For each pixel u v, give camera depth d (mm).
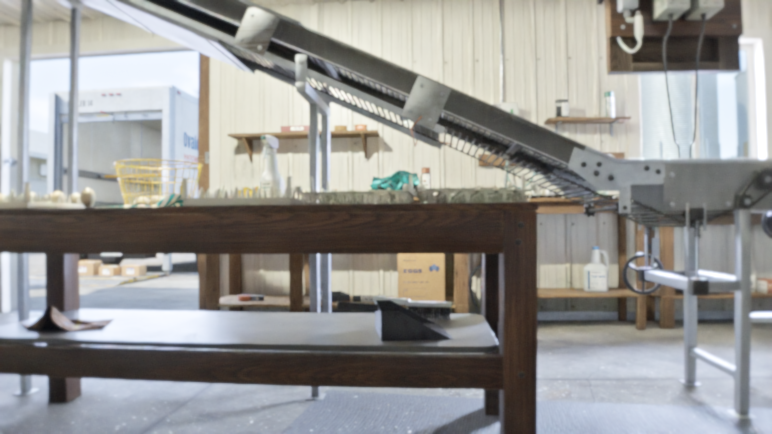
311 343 1530
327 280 2432
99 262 7385
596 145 3932
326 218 1469
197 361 1503
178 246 1504
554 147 1937
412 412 2007
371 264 4076
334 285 4103
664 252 3515
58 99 7798
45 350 1544
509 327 1424
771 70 3815
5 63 4343
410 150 4043
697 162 1892
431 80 1973
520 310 1422
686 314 2305
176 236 1505
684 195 1896
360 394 2230
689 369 2287
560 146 1936
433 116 1971
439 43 4031
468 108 1965
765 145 3815
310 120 2199
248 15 2034
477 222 1434
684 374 2318
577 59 3961
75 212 1531
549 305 3965
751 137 3918
